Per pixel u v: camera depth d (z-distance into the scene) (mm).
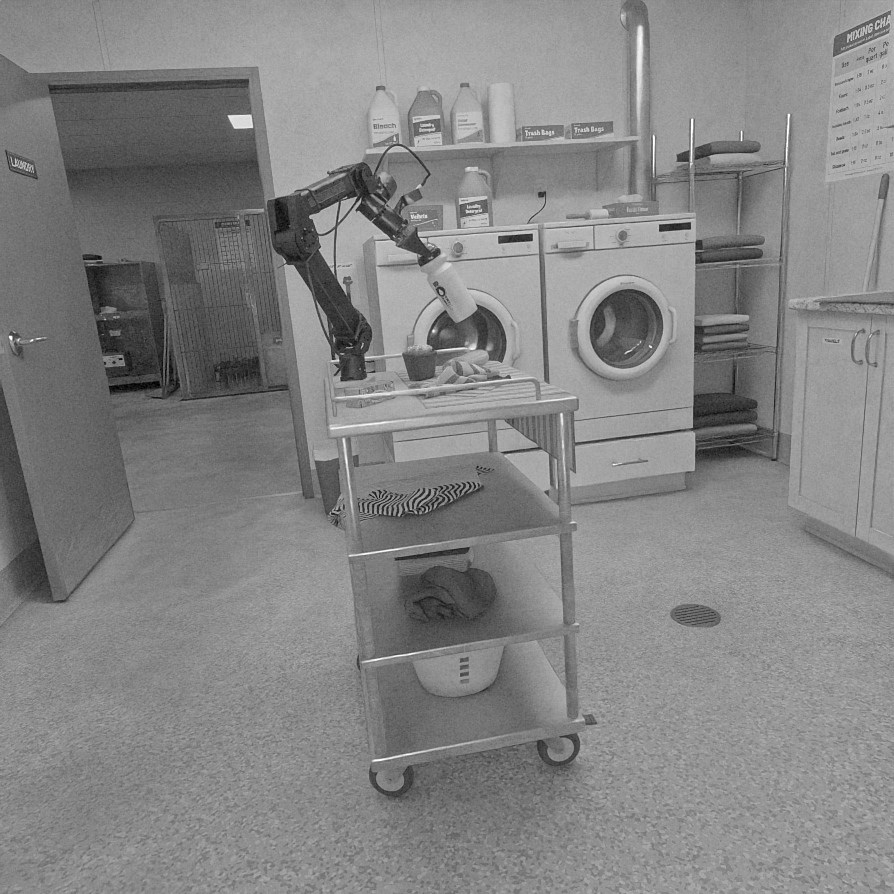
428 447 2945
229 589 2585
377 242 2707
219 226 8736
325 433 3552
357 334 1568
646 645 1993
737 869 1250
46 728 1827
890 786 1411
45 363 2633
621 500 3203
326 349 3455
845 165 2949
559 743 1513
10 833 1473
